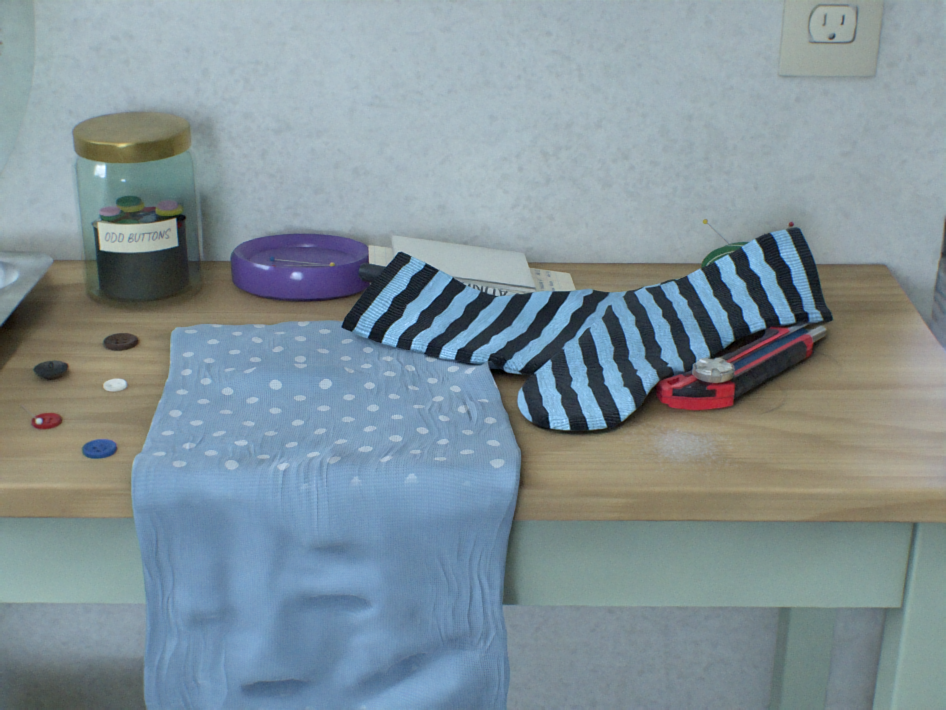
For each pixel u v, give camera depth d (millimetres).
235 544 850
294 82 1104
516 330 1007
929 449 885
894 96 1107
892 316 1064
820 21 1079
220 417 900
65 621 1297
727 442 892
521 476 854
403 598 855
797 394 951
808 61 1092
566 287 1104
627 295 1049
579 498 845
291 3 1080
